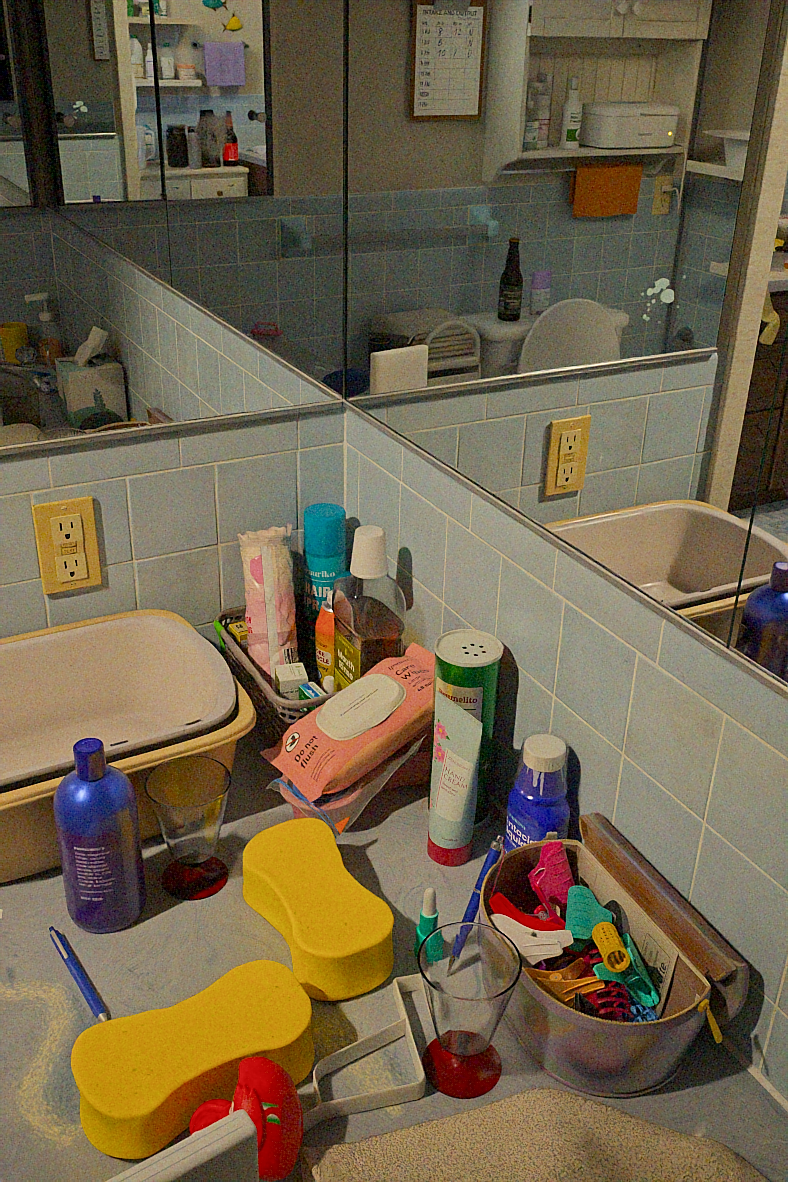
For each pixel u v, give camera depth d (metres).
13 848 1.101
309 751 1.195
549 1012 0.899
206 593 1.431
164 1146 0.870
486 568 1.183
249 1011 0.922
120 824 1.025
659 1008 0.970
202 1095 0.887
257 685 1.385
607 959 0.960
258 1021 0.913
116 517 1.327
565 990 0.945
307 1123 0.886
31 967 1.035
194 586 1.418
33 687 1.303
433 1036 0.976
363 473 1.406
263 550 1.366
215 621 1.420
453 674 1.135
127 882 1.058
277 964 0.965
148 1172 0.669
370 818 1.237
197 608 1.434
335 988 0.996
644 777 1.008
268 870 1.073
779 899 0.882
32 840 1.107
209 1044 0.892
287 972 0.958
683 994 0.947
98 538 1.328
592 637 1.036
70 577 1.323
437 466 1.220
